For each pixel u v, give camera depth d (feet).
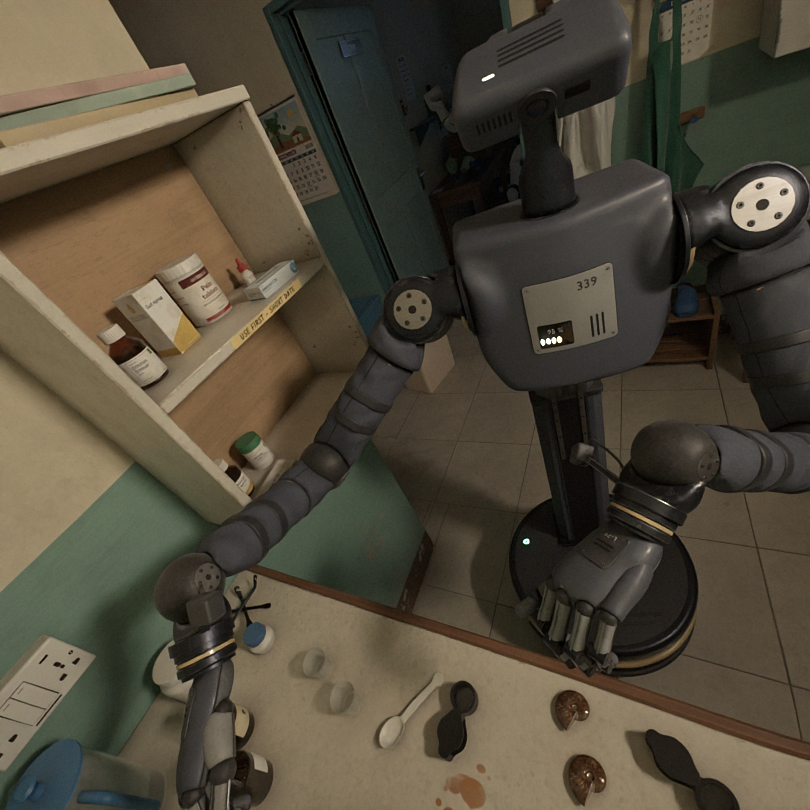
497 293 1.918
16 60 1.932
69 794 1.651
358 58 8.039
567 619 1.254
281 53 6.434
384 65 8.950
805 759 1.389
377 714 1.944
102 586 2.210
